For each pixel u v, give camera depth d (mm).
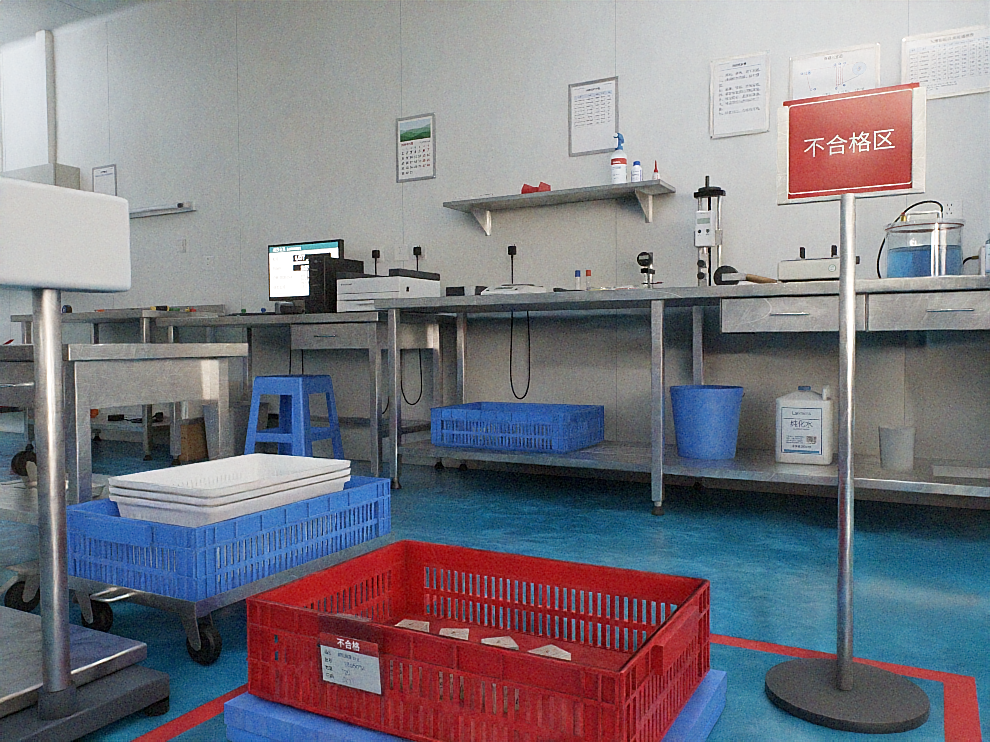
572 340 3694
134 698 1302
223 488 1621
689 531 2601
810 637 1666
